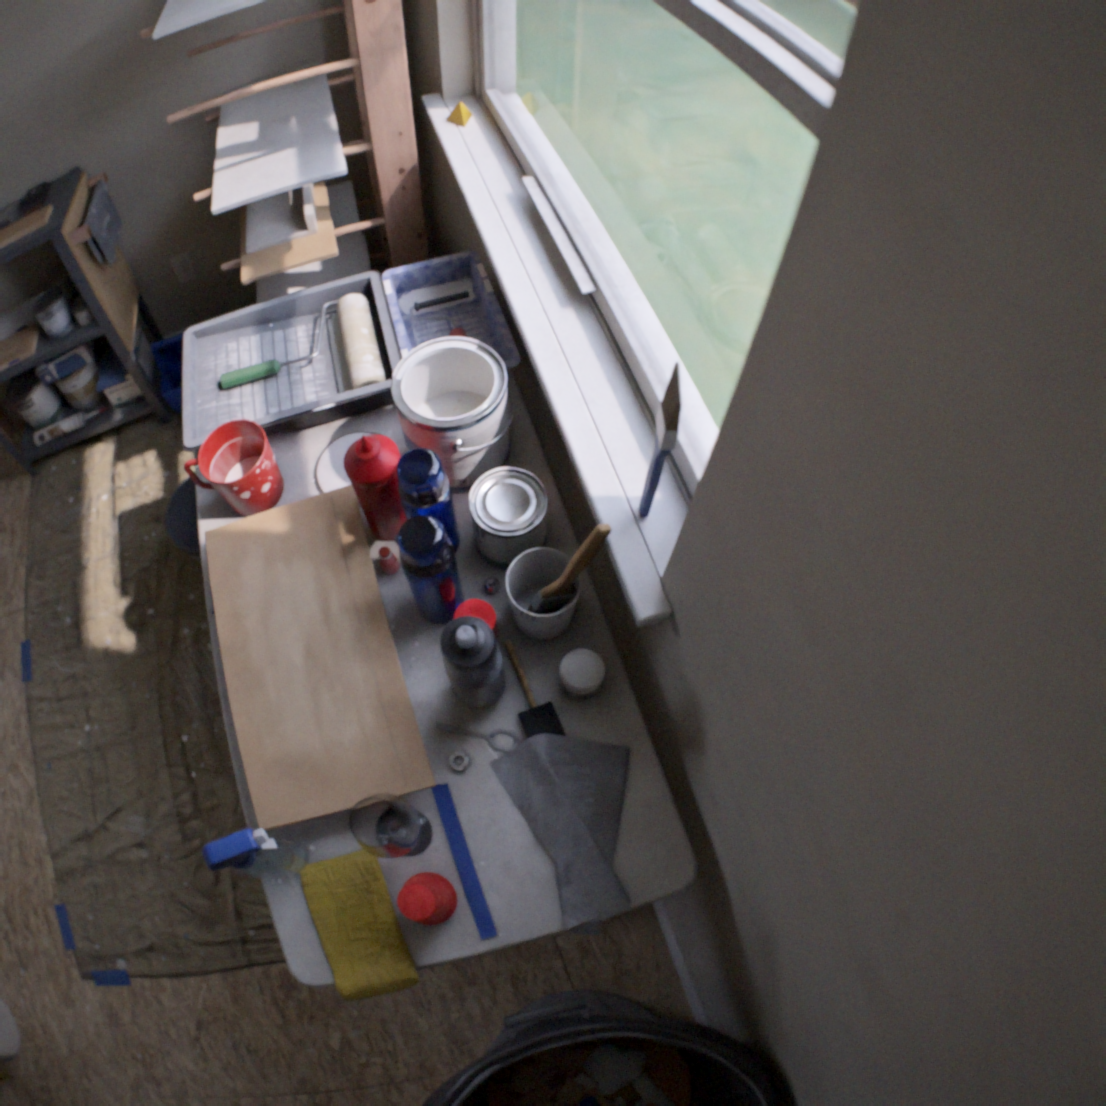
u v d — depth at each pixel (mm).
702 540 695
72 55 1109
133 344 1956
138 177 1578
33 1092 1106
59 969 1337
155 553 1903
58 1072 1171
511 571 993
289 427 1187
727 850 883
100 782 1602
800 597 522
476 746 993
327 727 934
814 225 359
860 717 469
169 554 1904
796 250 387
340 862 903
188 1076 1258
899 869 445
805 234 371
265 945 1460
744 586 623
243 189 1189
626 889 910
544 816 947
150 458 2046
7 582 1839
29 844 1492
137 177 1576
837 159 314
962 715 348
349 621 1001
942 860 386
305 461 1185
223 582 1019
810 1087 722
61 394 1994
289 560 1038
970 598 324
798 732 582
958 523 321
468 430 1016
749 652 651
